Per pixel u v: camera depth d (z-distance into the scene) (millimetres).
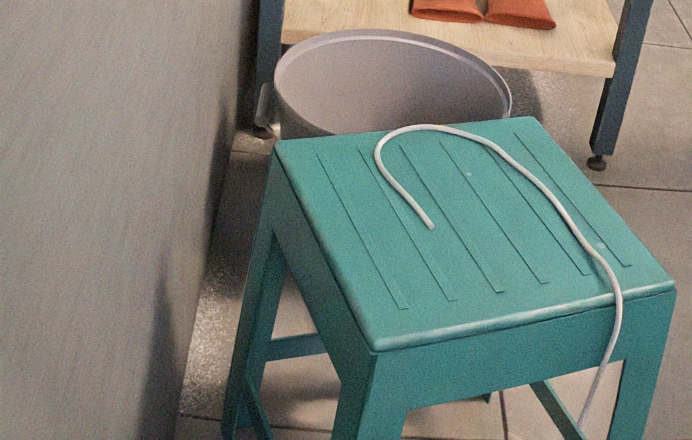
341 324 727
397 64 1474
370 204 817
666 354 1332
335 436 741
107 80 636
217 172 1436
